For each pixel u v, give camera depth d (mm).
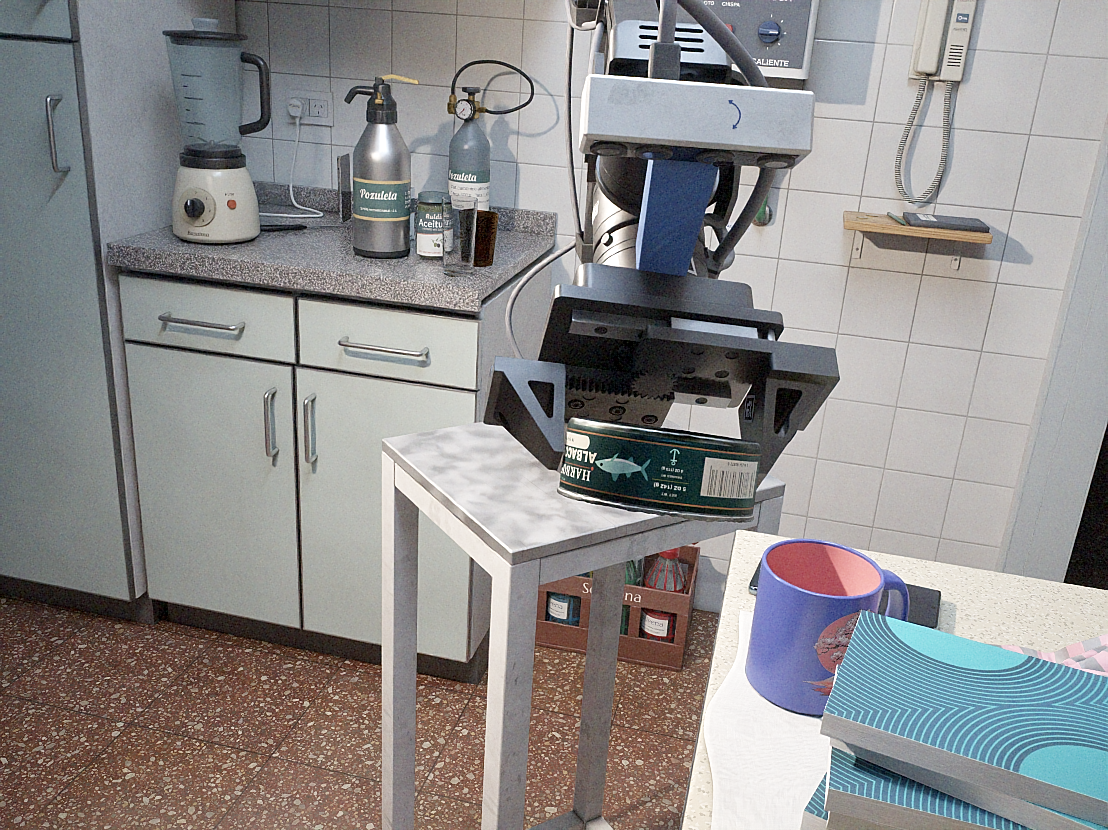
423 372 1903
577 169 2251
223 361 2000
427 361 1893
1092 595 952
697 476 399
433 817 1833
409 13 2225
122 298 2007
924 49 1962
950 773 554
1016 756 551
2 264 2018
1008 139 2025
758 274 2233
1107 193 1947
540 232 2296
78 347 2042
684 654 2356
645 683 2248
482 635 2186
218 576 2185
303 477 2047
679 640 2265
